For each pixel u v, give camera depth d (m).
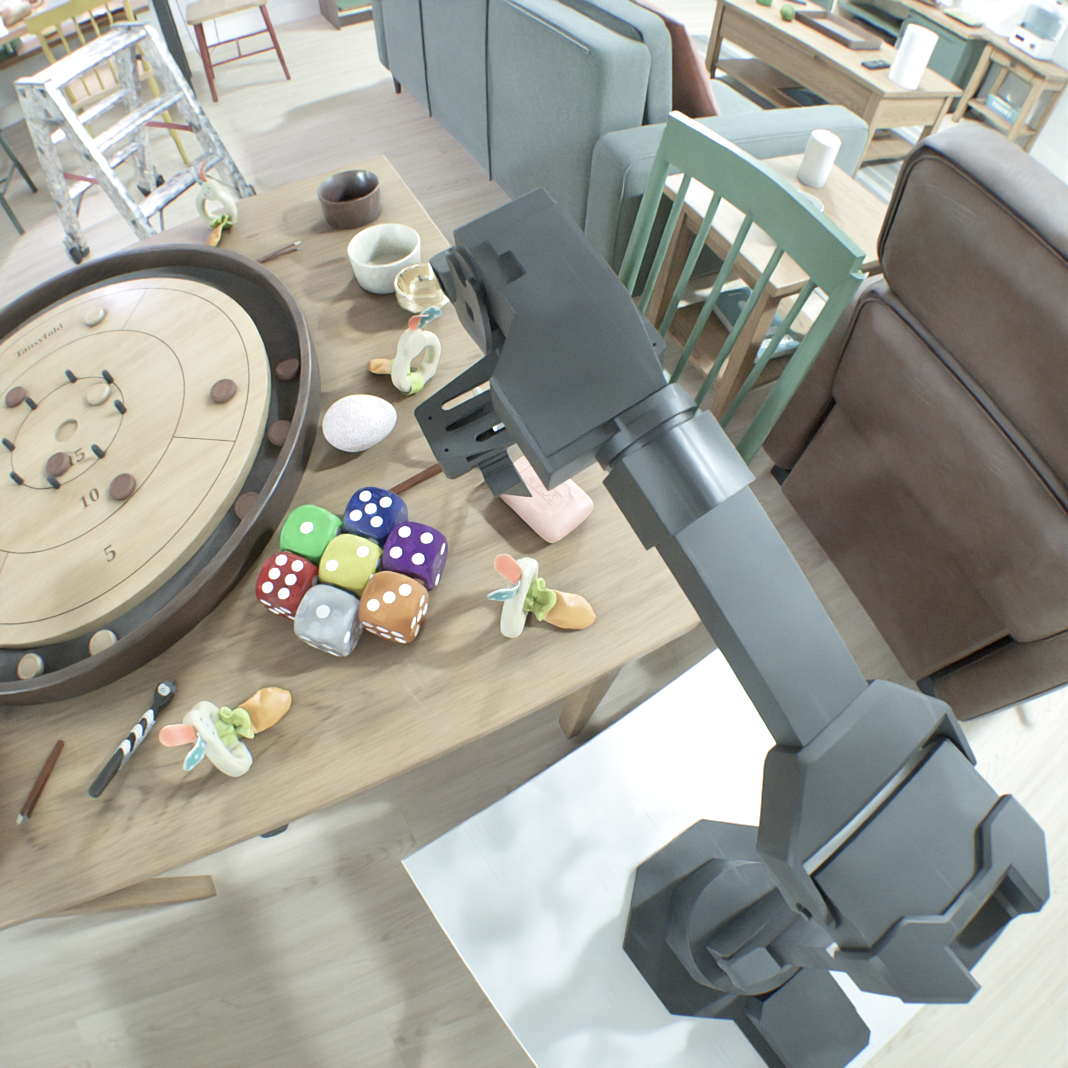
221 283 0.781
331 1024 0.955
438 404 0.357
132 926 1.011
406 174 2.152
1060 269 0.543
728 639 0.228
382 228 0.773
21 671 0.514
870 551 1.204
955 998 0.164
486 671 0.552
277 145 2.301
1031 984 0.938
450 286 0.352
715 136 0.753
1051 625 0.804
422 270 0.740
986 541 0.875
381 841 1.129
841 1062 0.432
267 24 2.357
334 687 0.541
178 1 2.713
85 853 0.456
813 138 1.158
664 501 0.226
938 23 2.455
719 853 0.574
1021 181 0.564
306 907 1.060
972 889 0.186
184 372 0.681
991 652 0.994
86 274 0.776
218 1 2.287
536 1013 0.508
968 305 0.673
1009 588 0.860
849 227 1.179
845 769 0.209
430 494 0.635
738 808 0.603
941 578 1.035
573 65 1.186
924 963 0.174
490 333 0.283
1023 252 0.568
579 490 0.610
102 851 0.458
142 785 0.490
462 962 1.024
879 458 1.072
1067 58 2.179
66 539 0.575
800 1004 0.463
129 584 0.554
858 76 1.903
